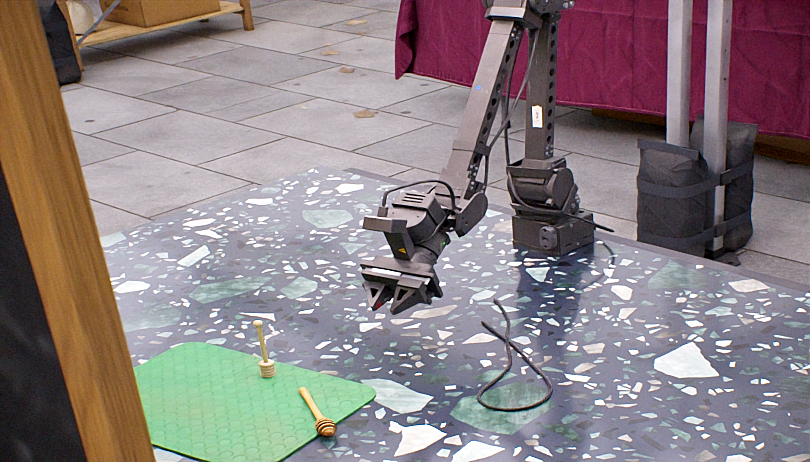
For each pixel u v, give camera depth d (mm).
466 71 4664
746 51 3871
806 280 3517
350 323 2068
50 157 518
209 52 6096
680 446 1691
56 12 5564
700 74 4024
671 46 3388
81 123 5198
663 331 1981
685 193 3437
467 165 1981
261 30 6427
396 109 5130
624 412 1774
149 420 1825
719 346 1928
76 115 5300
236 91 5488
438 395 1845
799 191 4096
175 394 1887
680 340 1952
